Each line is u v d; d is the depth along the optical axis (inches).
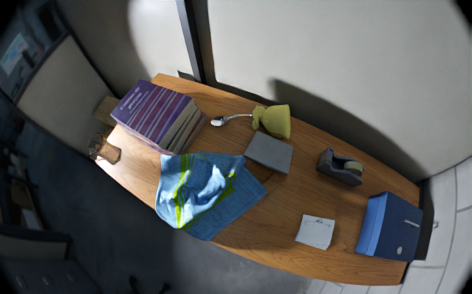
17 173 32.78
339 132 19.69
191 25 13.79
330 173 15.84
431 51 4.32
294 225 14.61
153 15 14.11
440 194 10.41
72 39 20.15
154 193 15.69
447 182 9.40
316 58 12.65
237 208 15.25
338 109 16.55
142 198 15.43
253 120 18.47
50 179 45.06
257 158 13.59
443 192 9.82
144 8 13.15
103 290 30.62
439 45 3.19
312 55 12.59
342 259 12.85
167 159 15.55
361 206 14.98
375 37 7.57
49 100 21.56
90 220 40.85
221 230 14.50
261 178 16.43
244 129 18.48
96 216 41.70
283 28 11.48
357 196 15.45
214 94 20.39
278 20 10.95
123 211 43.30
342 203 15.25
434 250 7.16
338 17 8.13
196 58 17.96
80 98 32.05
